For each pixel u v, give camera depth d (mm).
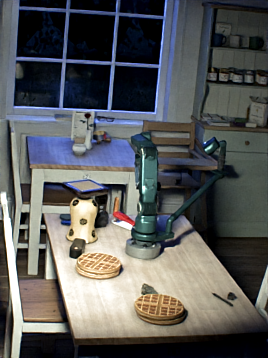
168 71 5320
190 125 4883
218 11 5166
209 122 5104
